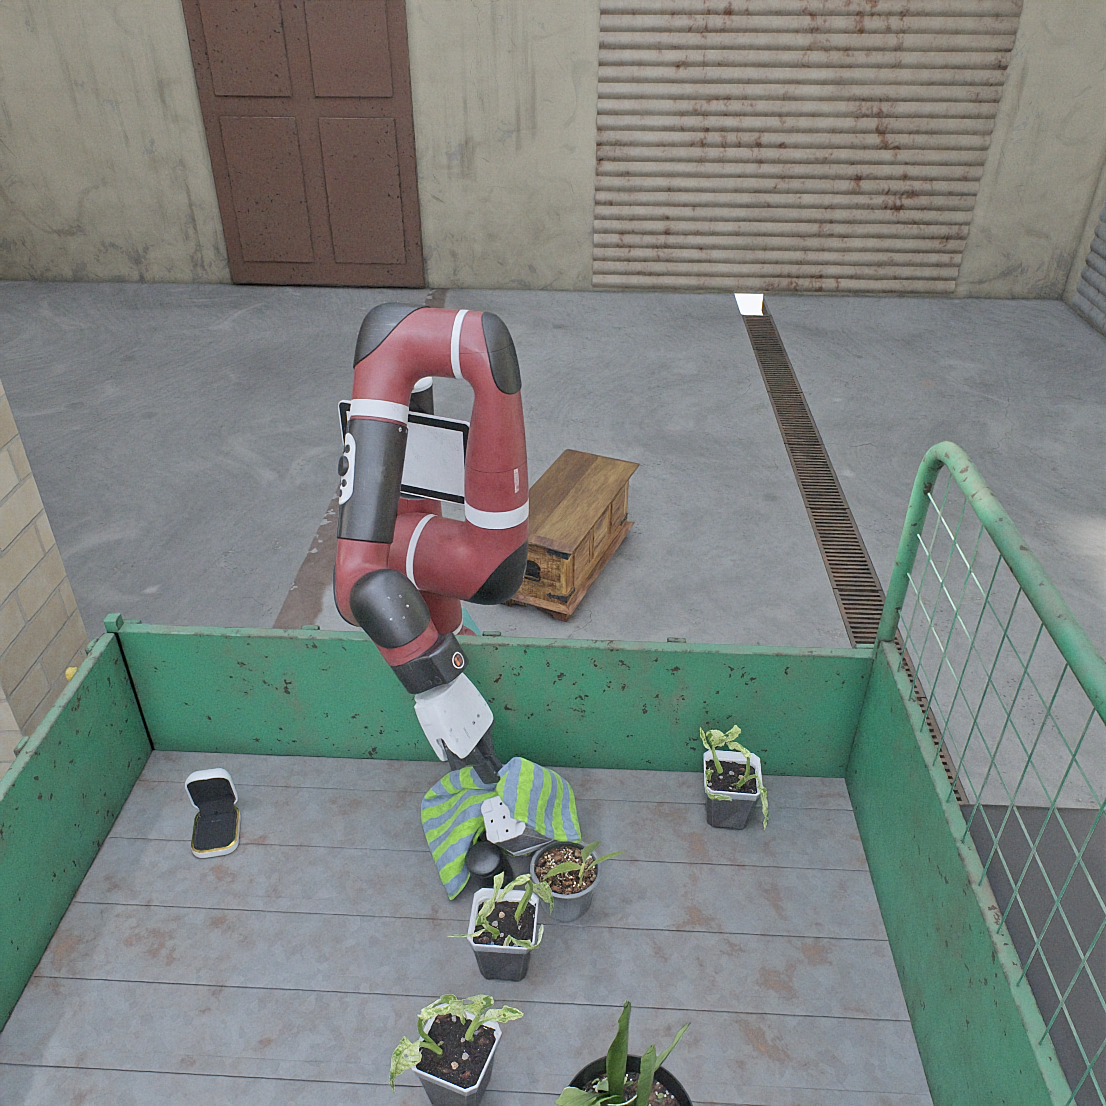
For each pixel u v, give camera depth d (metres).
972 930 1.084
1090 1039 1.027
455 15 4.692
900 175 4.978
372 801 1.591
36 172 5.217
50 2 4.754
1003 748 2.463
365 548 1.446
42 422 4.020
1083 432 3.957
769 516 3.405
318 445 3.851
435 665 1.324
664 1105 1.088
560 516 2.858
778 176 5.016
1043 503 3.482
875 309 5.174
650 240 5.234
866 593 3.023
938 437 3.917
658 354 4.645
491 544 1.577
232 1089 1.202
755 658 1.497
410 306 1.438
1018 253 5.180
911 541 1.350
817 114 4.841
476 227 5.256
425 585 1.661
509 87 4.858
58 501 3.484
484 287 5.441
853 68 4.726
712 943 1.373
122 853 1.502
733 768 1.542
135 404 4.168
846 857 1.494
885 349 4.702
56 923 1.385
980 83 4.725
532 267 5.362
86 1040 1.254
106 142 5.110
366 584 1.316
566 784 1.499
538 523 2.825
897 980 1.326
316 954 1.358
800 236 5.187
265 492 3.540
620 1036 0.997
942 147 4.895
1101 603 2.980
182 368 4.496
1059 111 4.786
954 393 4.275
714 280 5.342
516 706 1.580
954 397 4.240
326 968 1.340
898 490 3.559
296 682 1.577
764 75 4.755
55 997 1.303
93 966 1.339
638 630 2.865
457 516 3.402
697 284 5.352
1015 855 1.227
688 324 4.982
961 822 1.164
